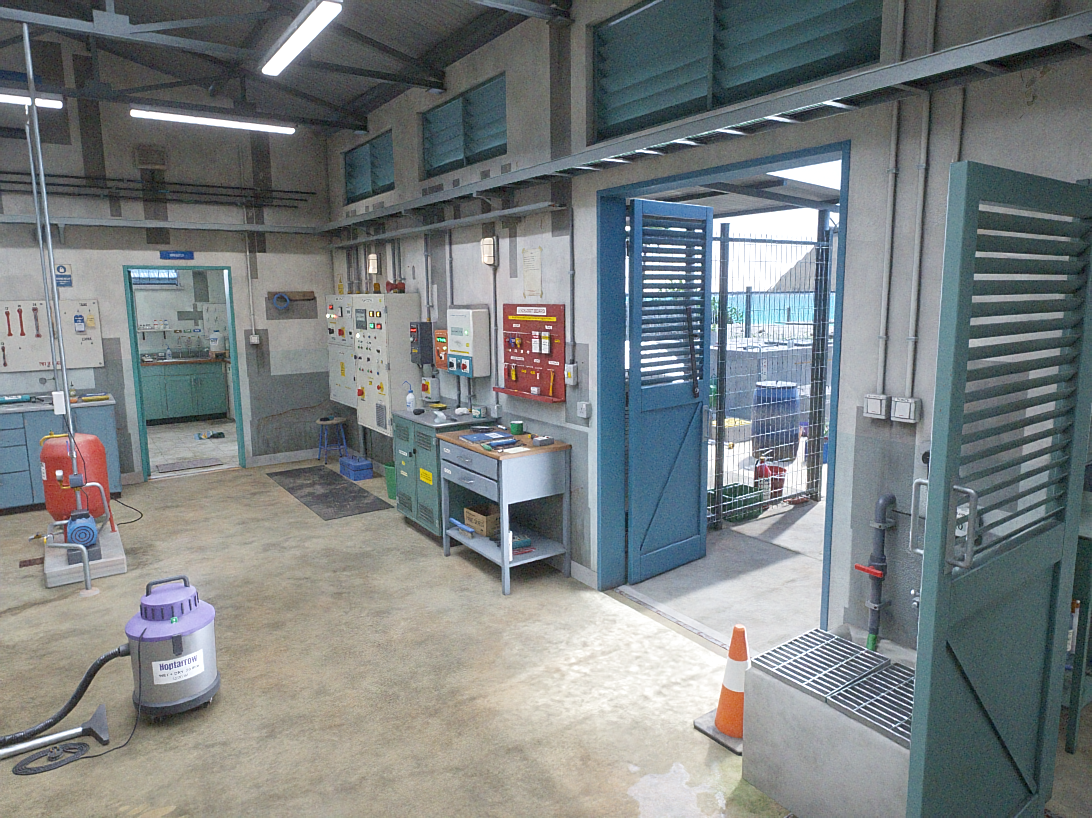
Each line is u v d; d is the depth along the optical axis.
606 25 3.858
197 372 10.283
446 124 5.566
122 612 4.093
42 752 2.829
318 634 3.796
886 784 2.145
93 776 2.690
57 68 6.249
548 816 2.454
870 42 2.739
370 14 4.874
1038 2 2.162
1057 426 2.049
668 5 3.517
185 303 10.602
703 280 4.522
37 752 2.826
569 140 4.130
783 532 5.299
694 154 3.353
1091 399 2.295
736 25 3.160
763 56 3.060
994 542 1.882
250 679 3.358
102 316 6.649
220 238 7.139
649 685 3.263
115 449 6.312
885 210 2.616
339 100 6.657
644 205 4.078
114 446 6.305
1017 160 2.248
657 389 4.320
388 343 5.905
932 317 2.512
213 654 3.114
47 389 6.475
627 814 2.459
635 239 4.059
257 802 2.540
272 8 4.934
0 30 6.004
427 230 5.418
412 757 2.776
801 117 2.808
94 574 4.571
